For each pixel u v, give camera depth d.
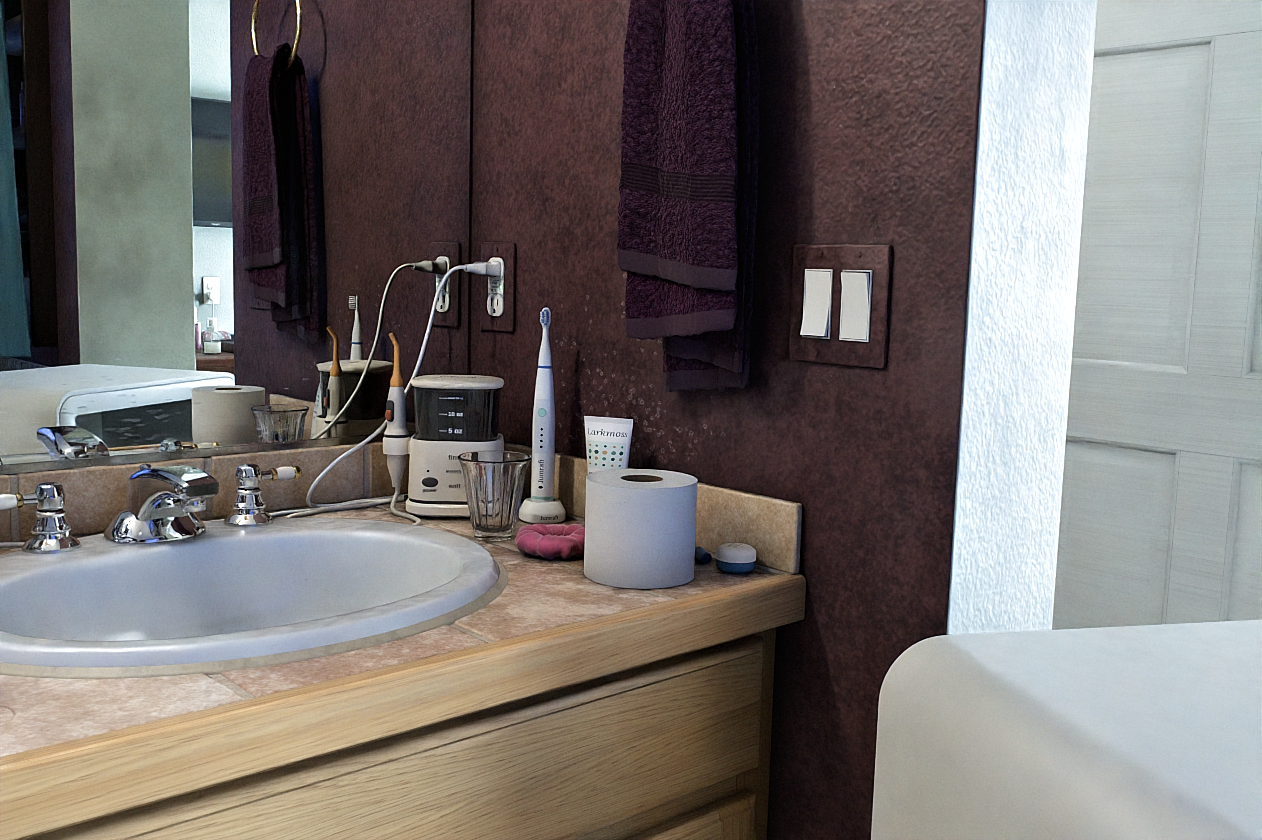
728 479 1.265
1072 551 2.470
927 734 0.732
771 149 1.192
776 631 1.228
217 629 1.209
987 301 1.061
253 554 1.235
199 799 0.804
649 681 1.082
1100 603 2.432
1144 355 2.337
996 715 0.685
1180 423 2.285
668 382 1.282
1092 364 2.410
